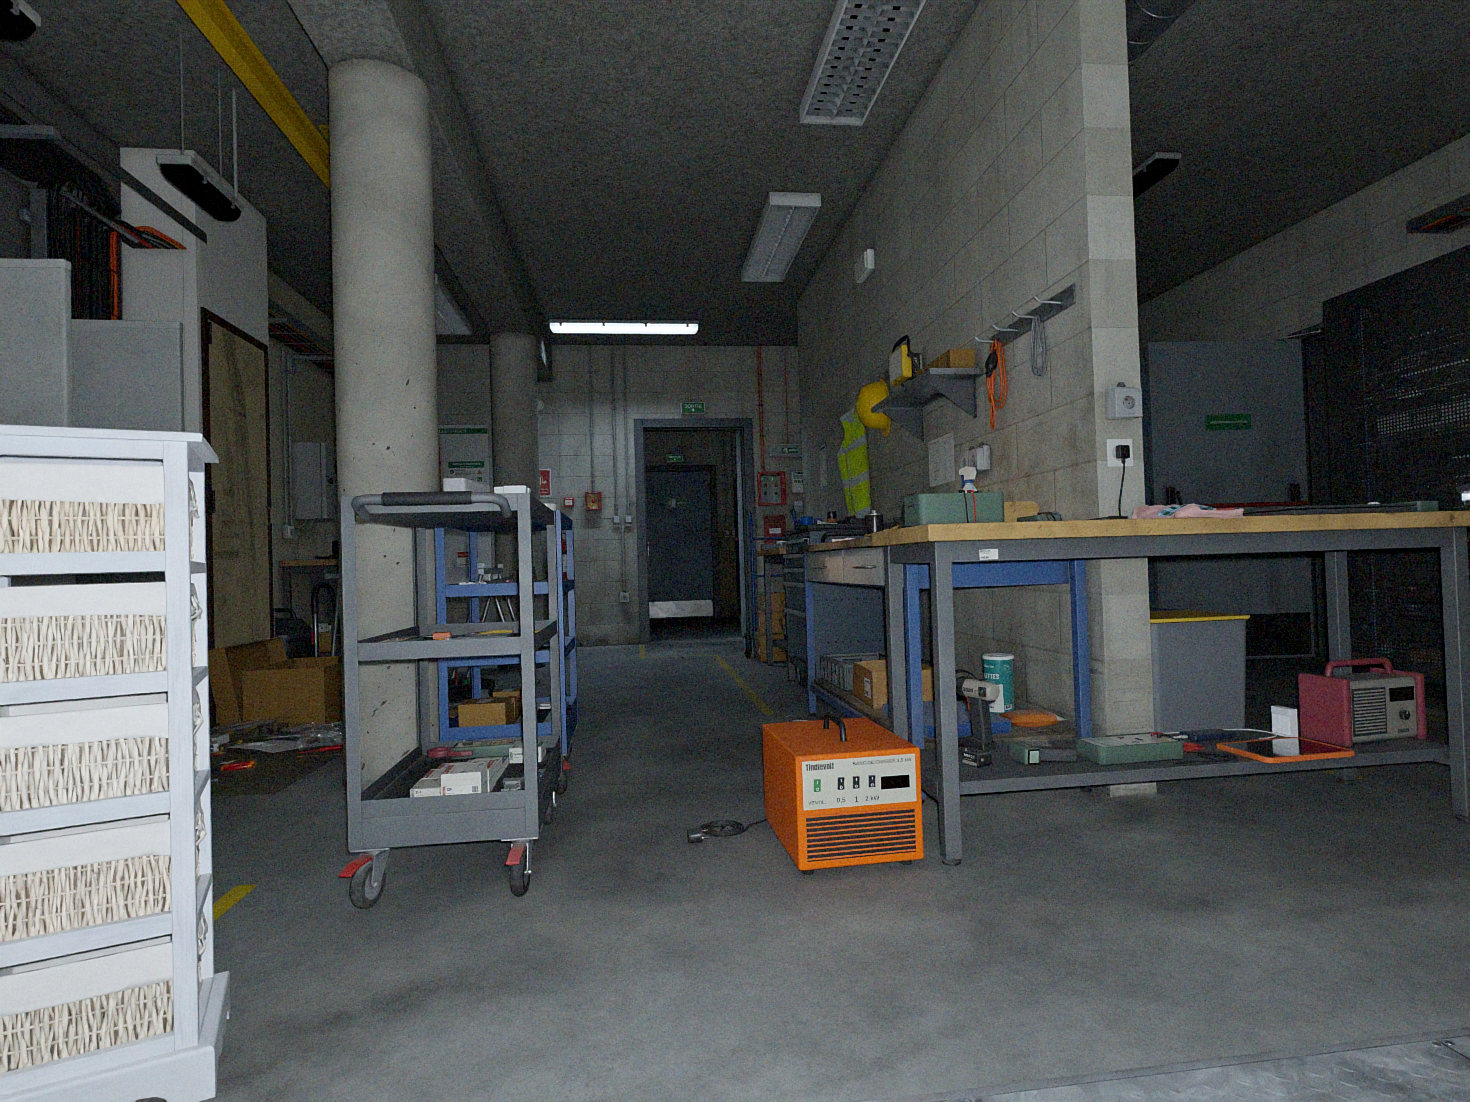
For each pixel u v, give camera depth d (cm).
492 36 321.1
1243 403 525.1
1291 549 203.2
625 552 765.9
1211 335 611.4
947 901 169.5
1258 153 435.3
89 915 109.5
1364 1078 108.4
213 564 404.0
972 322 324.8
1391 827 205.6
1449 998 127.5
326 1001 137.1
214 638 402.1
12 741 106.1
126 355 299.1
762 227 492.9
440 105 323.0
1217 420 524.1
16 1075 104.0
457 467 745.8
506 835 178.4
